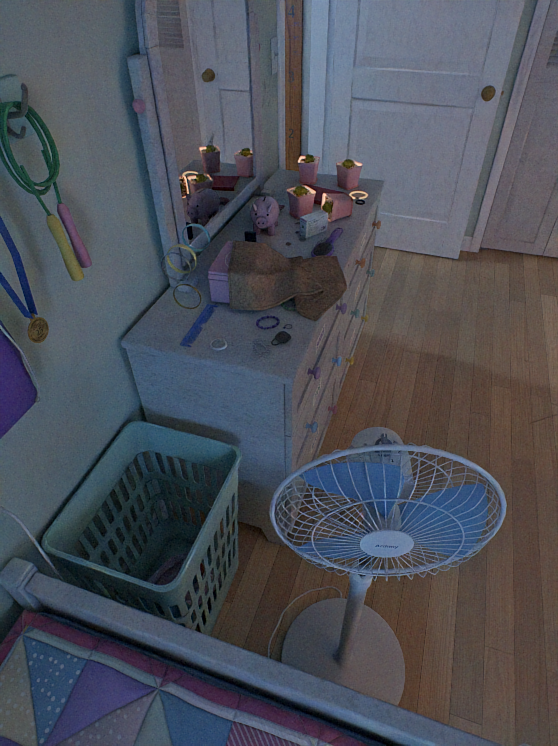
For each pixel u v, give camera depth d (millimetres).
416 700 1325
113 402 1284
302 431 1440
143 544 1518
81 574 1126
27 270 916
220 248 1557
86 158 1003
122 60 1044
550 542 1658
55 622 998
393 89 2573
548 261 3029
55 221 844
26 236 897
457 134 2603
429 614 1490
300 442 1446
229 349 1184
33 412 1009
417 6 2320
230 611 1504
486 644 1426
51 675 929
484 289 2807
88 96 972
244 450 1367
